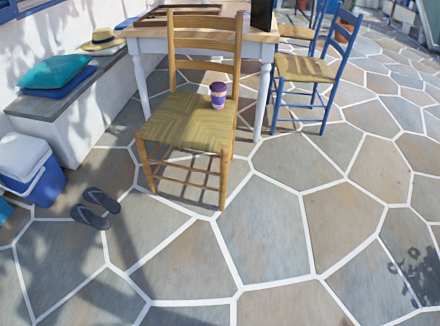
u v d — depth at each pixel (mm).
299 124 1707
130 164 1445
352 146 1489
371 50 3009
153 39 1277
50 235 1025
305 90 2105
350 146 1490
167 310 779
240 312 765
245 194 1249
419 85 2179
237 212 1161
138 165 1446
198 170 1025
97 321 717
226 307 785
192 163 1445
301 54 2787
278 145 1541
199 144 935
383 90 2086
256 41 1126
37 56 1437
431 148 1385
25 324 643
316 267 885
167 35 1112
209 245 1021
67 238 1023
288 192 1239
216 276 898
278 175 1340
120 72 1827
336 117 1757
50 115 1127
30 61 1382
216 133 980
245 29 1166
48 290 793
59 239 1013
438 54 3133
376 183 1217
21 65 1310
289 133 1640
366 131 1604
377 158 1377
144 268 929
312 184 1267
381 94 2033
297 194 1228
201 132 988
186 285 868
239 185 1305
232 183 1313
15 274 823
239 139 1605
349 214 1081
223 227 1096
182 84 2241
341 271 847
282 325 702
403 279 742
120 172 1392
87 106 1459
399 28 4348
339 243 961
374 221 1021
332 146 1504
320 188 1245
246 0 1789
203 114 1098
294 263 916
